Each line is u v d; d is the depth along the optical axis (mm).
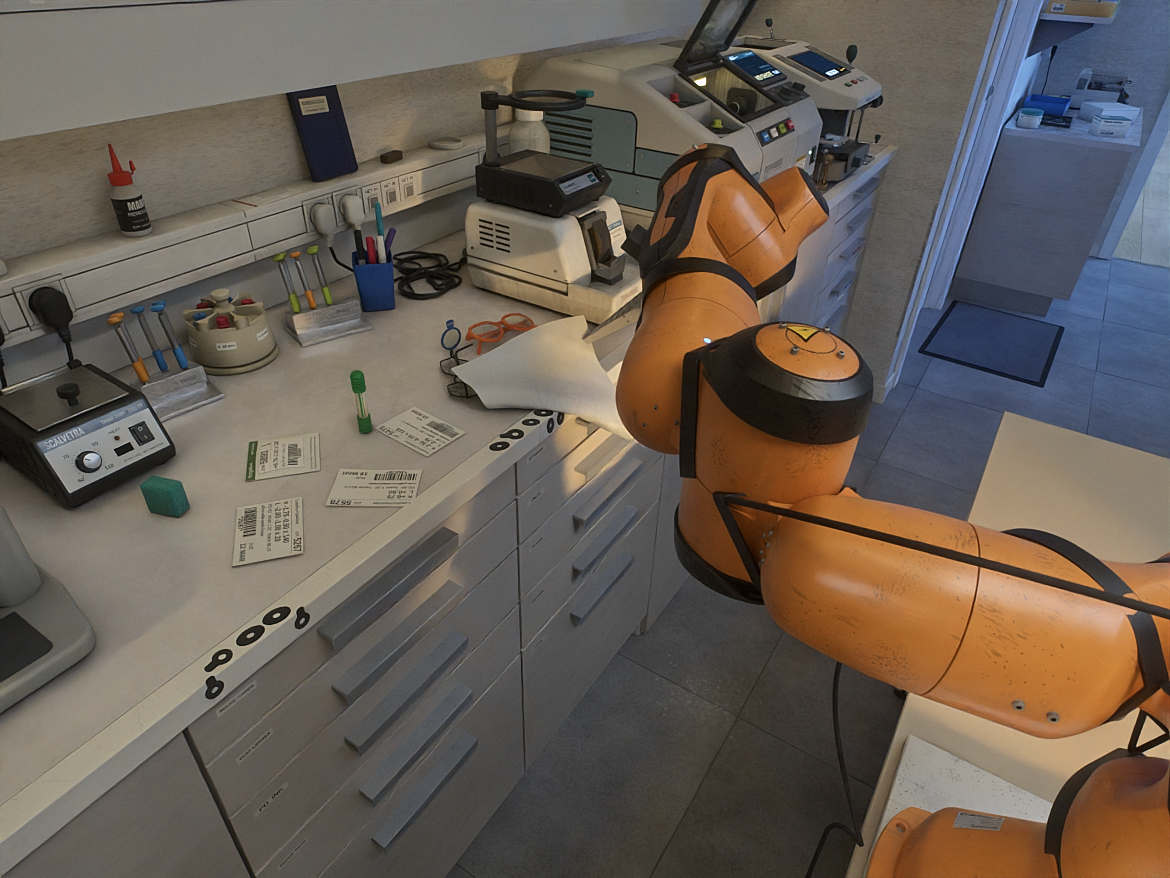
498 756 1323
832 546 428
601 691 1748
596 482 1290
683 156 799
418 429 991
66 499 818
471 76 1526
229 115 1124
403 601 910
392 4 980
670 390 555
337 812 941
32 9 658
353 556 792
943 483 2457
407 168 1371
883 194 2509
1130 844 463
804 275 2022
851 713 1720
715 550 531
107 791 630
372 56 980
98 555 782
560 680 1461
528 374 1076
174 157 1076
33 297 917
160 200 1079
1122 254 4325
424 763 1095
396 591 847
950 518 448
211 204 1142
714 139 1429
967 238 3589
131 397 874
